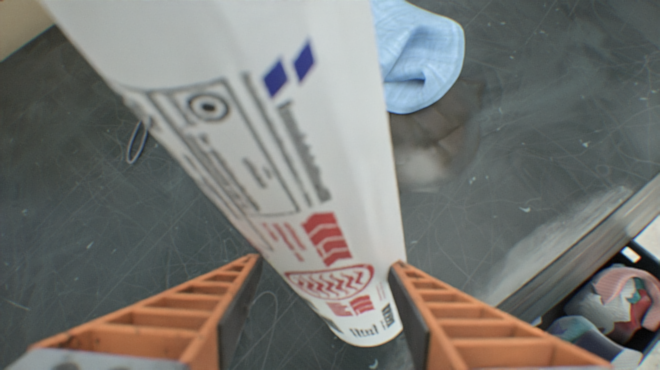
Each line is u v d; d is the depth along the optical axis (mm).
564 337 809
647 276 808
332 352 222
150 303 96
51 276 287
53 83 412
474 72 298
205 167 74
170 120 63
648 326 779
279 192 80
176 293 103
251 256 145
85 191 322
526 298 281
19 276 294
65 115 378
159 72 53
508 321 93
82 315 265
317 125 69
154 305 98
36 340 263
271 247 106
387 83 307
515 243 230
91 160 338
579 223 227
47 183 337
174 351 81
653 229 1071
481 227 239
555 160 249
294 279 130
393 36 292
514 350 81
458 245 237
